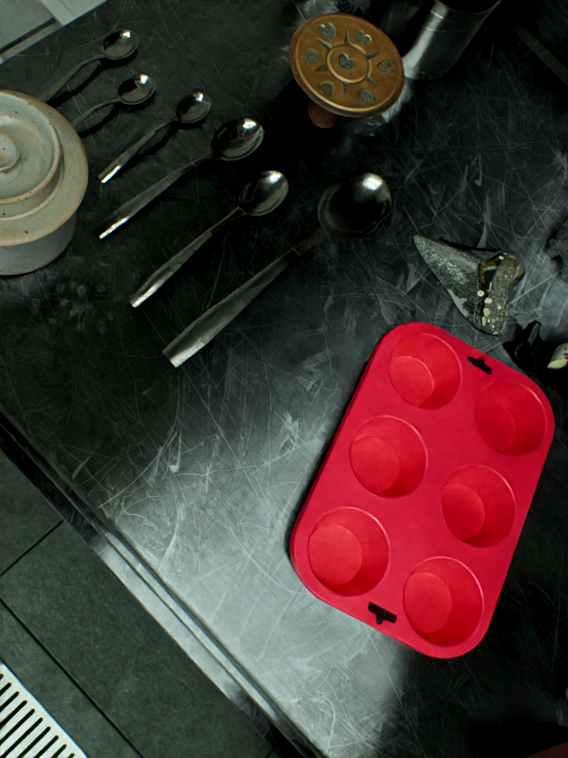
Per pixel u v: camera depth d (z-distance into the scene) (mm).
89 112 696
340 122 775
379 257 742
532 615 678
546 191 811
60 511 1265
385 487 677
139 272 682
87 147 704
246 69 767
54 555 1415
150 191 691
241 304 681
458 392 677
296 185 743
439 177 785
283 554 642
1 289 649
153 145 720
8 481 1432
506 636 667
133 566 960
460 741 633
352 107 682
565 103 851
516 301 764
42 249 631
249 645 616
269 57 777
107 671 1381
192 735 1384
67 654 1374
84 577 1416
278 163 745
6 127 602
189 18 768
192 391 663
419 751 623
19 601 1380
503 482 665
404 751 621
